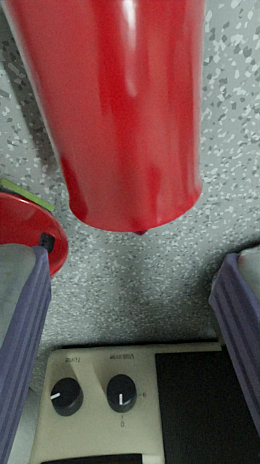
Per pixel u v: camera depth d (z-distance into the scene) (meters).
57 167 0.183
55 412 0.287
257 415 0.052
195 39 0.096
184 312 0.300
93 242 0.228
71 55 0.088
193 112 0.111
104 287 0.268
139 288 0.271
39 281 0.058
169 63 0.092
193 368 0.306
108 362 0.316
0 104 0.157
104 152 0.106
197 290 0.275
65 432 0.276
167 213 0.128
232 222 0.218
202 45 0.103
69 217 0.210
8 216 0.177
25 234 0.176
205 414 0.278
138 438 0.270
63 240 0.189
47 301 0.065
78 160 0.113
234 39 0.141
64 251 0.183
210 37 0.140
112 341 0.337
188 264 0.249
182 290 0.275
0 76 0.149
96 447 0.268
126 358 0.318
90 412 0.285
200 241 0.231
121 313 0.299
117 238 0.226
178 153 0.114
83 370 0.312
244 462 0.257
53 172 0.185
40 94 0.104
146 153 0.107
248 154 0.181
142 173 0.112
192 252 0.239
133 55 0.087
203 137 0.172
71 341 0.334
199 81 0.108
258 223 0.220
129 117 0.098
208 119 0.165
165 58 0.091
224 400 0.285
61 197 0.198
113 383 0.284
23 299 0.052
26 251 0.059
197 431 0.270
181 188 0.125
